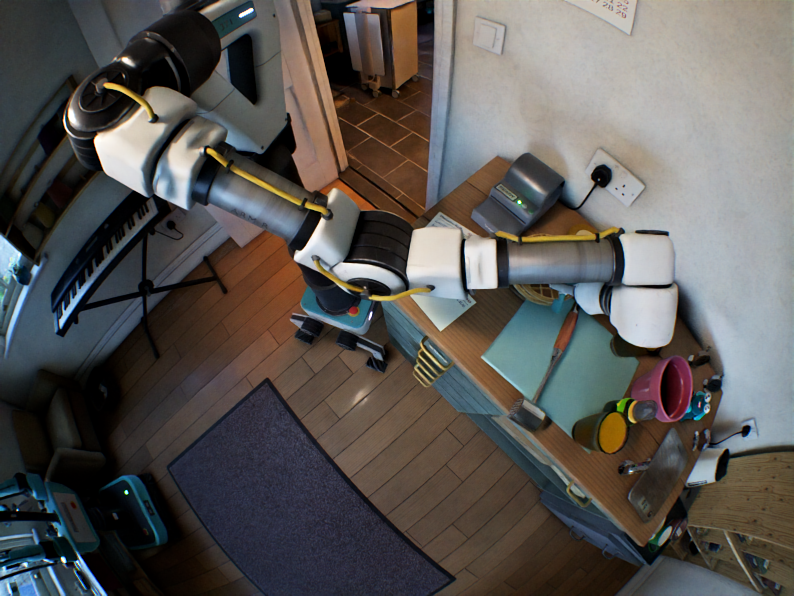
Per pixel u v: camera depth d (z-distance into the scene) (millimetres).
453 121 860
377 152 2067
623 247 253
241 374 1519
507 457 1235
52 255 918
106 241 1033
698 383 463
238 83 386
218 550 1109
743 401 312
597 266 272
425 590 979
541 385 519
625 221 593
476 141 850
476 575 990
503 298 626
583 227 655
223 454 1343
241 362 1546
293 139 543
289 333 1588
